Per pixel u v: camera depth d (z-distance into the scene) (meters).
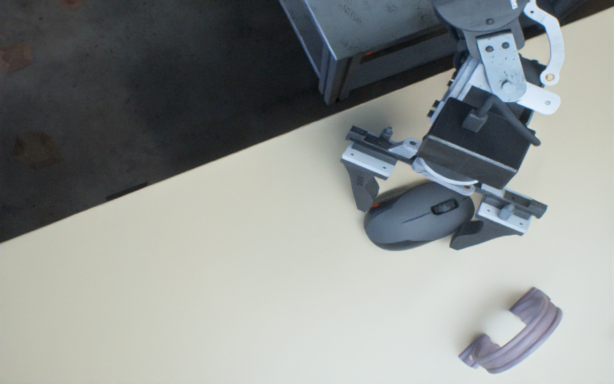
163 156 1.653
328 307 0.833
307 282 0.833
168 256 0.833
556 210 0.839
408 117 0.841
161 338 0.830
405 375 0.830
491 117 0.635
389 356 0.831
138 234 0.834
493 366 0.759
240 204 0.836
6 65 1.656
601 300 0.835
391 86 1.663
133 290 0.832
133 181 1.650
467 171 0.634
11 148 1.651
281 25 1.666
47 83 1.657
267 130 1.657
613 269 0.837
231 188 0.837
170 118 1.656
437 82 0.843
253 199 0.837
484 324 0.833
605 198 0.840
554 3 1.534
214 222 0.835
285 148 0.839
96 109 1.656
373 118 0.841
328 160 0.839
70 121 1.654
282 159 0.839
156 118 1.656
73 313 0.830
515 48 0.632
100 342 0.829
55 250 0.833
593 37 0.847
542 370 0.832
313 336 0.831
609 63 0.846
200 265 0.833
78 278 0.832
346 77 1.381
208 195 0.836
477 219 0.838
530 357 0.832
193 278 0.833
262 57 1.663
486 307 0.834
